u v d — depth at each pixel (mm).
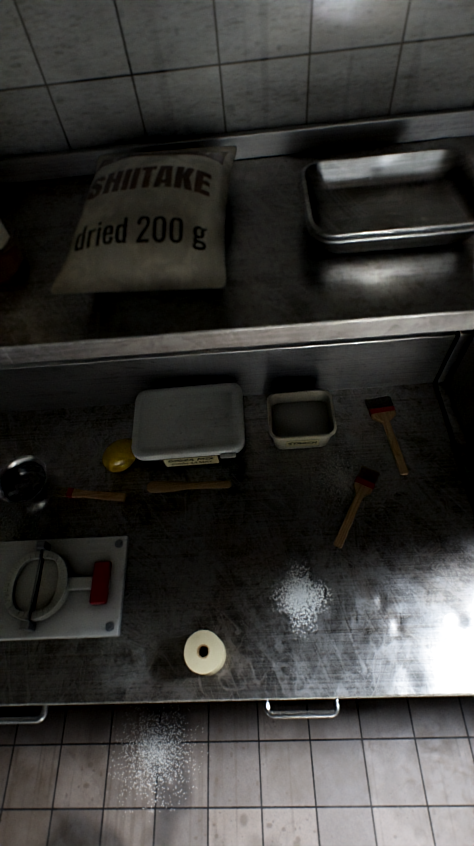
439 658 709
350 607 758
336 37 486
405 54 500
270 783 1279
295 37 485
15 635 768
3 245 473
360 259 467
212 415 877
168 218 432
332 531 827
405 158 496
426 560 786
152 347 452
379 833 1204
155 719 1383
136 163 479
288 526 839
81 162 581
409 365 919
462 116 543
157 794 1289
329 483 875
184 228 429
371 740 1308
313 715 767
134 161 484
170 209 436
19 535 878
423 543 801
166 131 562
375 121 547
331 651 727
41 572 820
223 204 472
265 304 446
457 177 491
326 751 1304
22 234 542
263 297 451
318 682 707
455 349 880
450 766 1262
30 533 878
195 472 914
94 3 458
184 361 895
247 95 531
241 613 769
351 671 710
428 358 902
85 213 455
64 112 542
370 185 511
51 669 751
